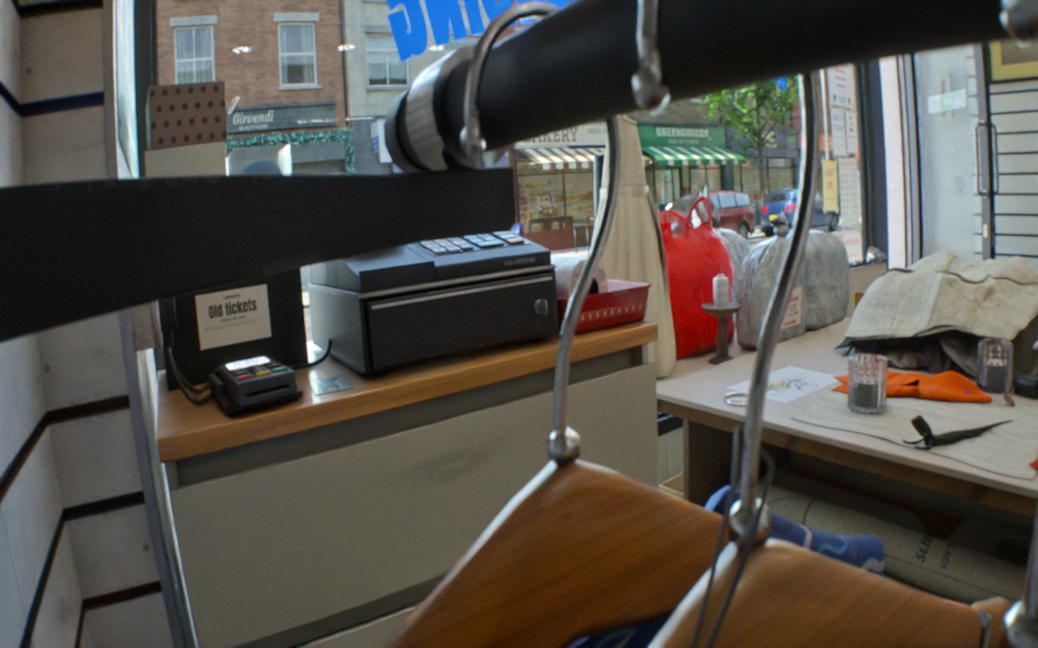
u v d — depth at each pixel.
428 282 0.900
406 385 0.838
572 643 0.181
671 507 0.197
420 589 0.923
